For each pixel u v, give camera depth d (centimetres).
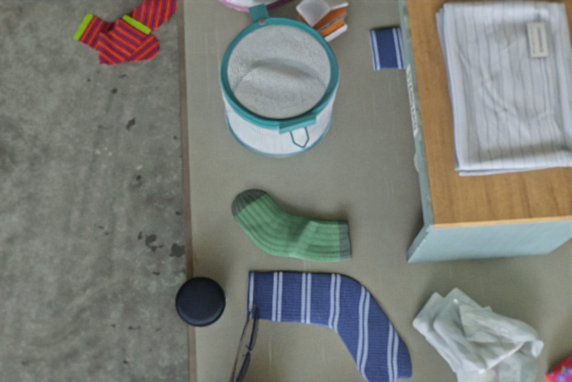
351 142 133.2
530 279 126.8
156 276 214.4
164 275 214.5
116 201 220.2
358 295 125.7
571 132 101.0
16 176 222.2
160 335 210.1
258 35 127.2
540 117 101.3
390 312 125.3
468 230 109.0
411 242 128.5
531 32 104.1
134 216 219.1
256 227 128.1
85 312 211.7
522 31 104.8
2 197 220.5
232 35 138.7
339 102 135.2
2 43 233.6
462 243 116.4
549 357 123.4
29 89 229.5
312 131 127.9
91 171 222.7
